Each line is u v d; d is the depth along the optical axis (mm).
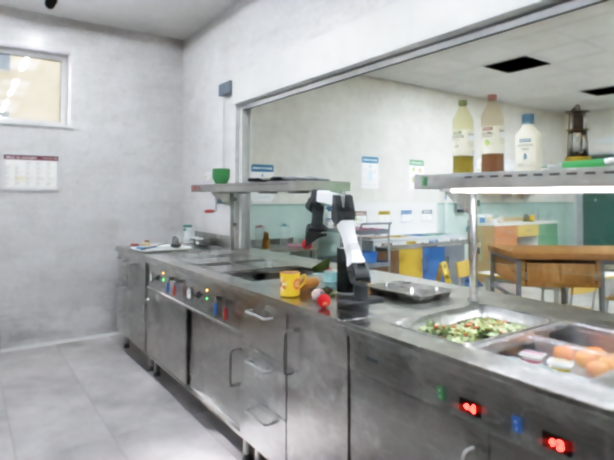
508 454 1203
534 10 1977
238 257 3421
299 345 1941
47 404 3041
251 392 2251
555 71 6214
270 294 2142
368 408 1615
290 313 1962
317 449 1832
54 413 2916
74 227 4398
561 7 1875
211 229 4367
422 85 7024
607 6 4093
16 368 3670
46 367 3694
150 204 4799
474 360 1290
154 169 4829
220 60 4281
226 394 2527
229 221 4076
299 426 1931
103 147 4555
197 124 4676
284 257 3439
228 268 2899
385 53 2559
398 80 6727
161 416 2883
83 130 4458
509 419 1202
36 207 4227
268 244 5028
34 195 4220
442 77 6550
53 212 4303
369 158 6490
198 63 4685
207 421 2822
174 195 4941
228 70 4147
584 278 2737
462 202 2017
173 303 3115
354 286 1994
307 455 1883
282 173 5696
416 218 6931
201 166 4578
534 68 6073
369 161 6489
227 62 4166
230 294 2471
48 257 4273
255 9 3779
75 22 4436
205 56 4551
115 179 4612
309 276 2628
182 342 2977
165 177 4891
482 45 5160
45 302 4253
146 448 2517
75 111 4422
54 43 4333
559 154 9315
